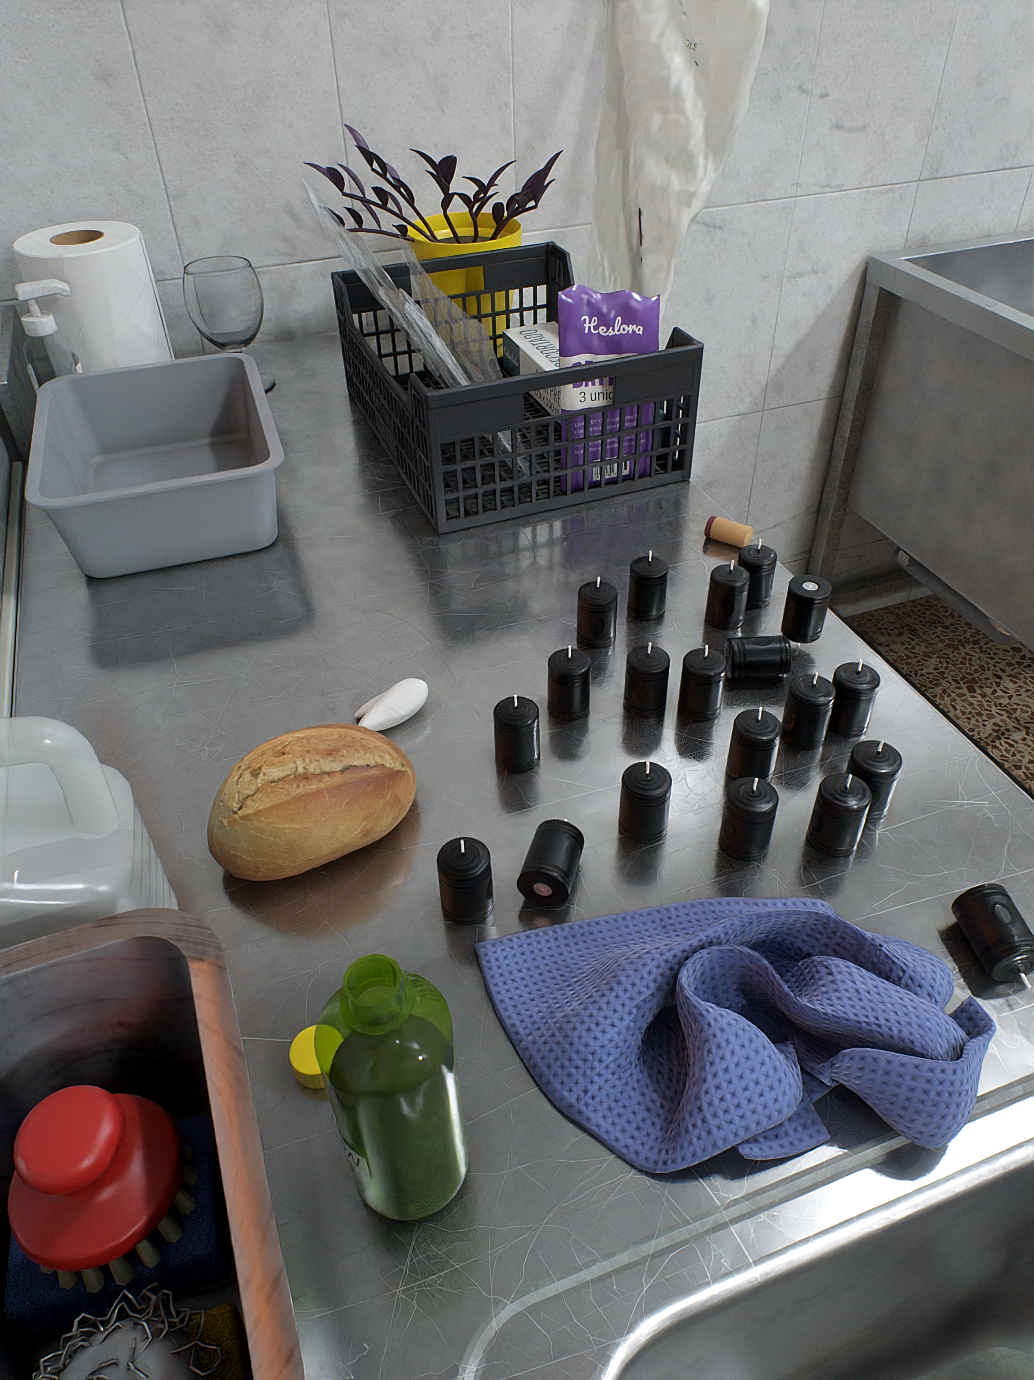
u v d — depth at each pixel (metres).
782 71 1.483
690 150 1.331
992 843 0.677
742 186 1.573
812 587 0.810
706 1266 0.481
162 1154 0.440
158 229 1.319
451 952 0.620
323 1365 0.449
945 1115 0.495
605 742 0.765
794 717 0.739
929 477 1.769
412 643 0.869
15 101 1.182
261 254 1.383
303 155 1.326
